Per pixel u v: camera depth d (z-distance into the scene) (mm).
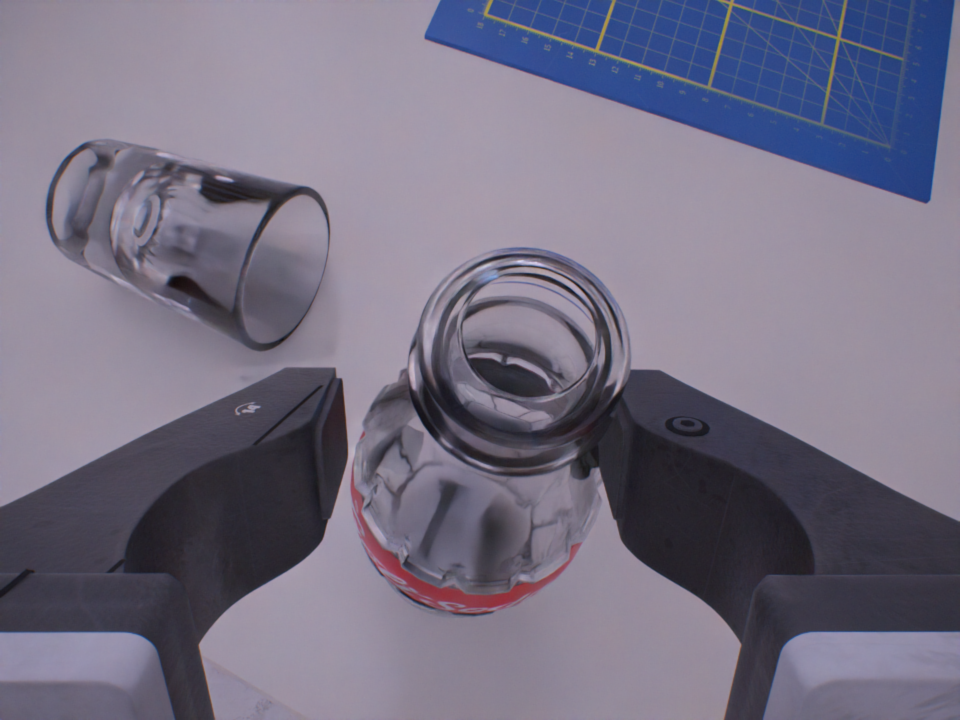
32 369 244
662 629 235
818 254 288
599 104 303
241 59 294
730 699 61
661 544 103
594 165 292
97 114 279
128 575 55
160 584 54
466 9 309
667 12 319
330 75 295
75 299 253
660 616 236
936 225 298
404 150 286
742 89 309
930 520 79
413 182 282
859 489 85
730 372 267
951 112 319
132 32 293
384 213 276
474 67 303
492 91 300
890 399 270
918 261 291
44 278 255
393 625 228
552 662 228
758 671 55
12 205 263
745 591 92
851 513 80
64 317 251
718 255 283
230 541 95
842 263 288
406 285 267
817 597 54
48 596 53
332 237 271
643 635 233
